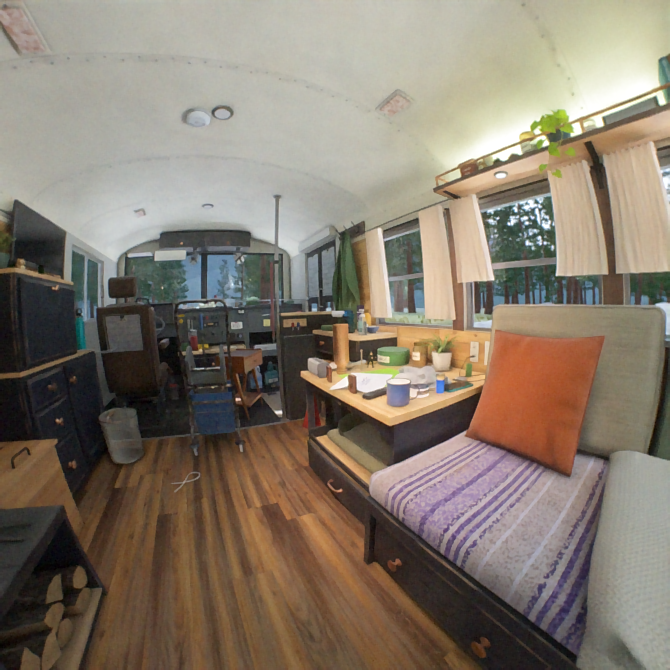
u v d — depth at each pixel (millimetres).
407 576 571
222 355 1543
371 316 2041
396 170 1442
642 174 451
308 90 892
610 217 604
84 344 1306
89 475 1048
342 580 677
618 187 528
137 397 1796
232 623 479
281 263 3592
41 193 878
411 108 939
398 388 852
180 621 450
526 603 257
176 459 1431
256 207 2322
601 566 202
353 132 1194
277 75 787
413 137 1131
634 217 518
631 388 470
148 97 731
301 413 2253
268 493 1205
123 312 1532
